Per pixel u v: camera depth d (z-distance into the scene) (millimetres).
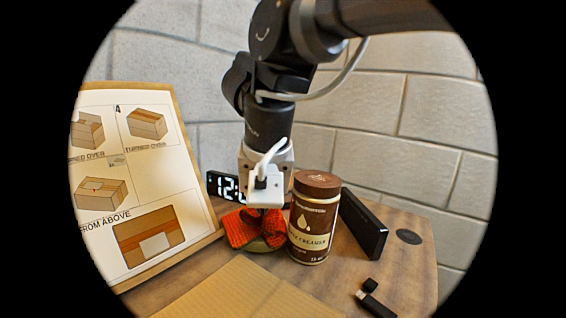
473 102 449
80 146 225
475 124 457
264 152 214
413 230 431
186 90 456
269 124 188
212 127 548
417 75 524
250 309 227
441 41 463
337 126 698
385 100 590
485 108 429
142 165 293
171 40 394
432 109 519
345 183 724
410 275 298
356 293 258
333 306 245
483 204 470
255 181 170
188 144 370
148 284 243
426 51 494
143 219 271
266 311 226
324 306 238
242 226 365
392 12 85
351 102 653
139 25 327
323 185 283
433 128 527
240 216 357
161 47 379
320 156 759
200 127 515
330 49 136
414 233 417
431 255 345
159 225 287
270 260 323
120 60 319
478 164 468
